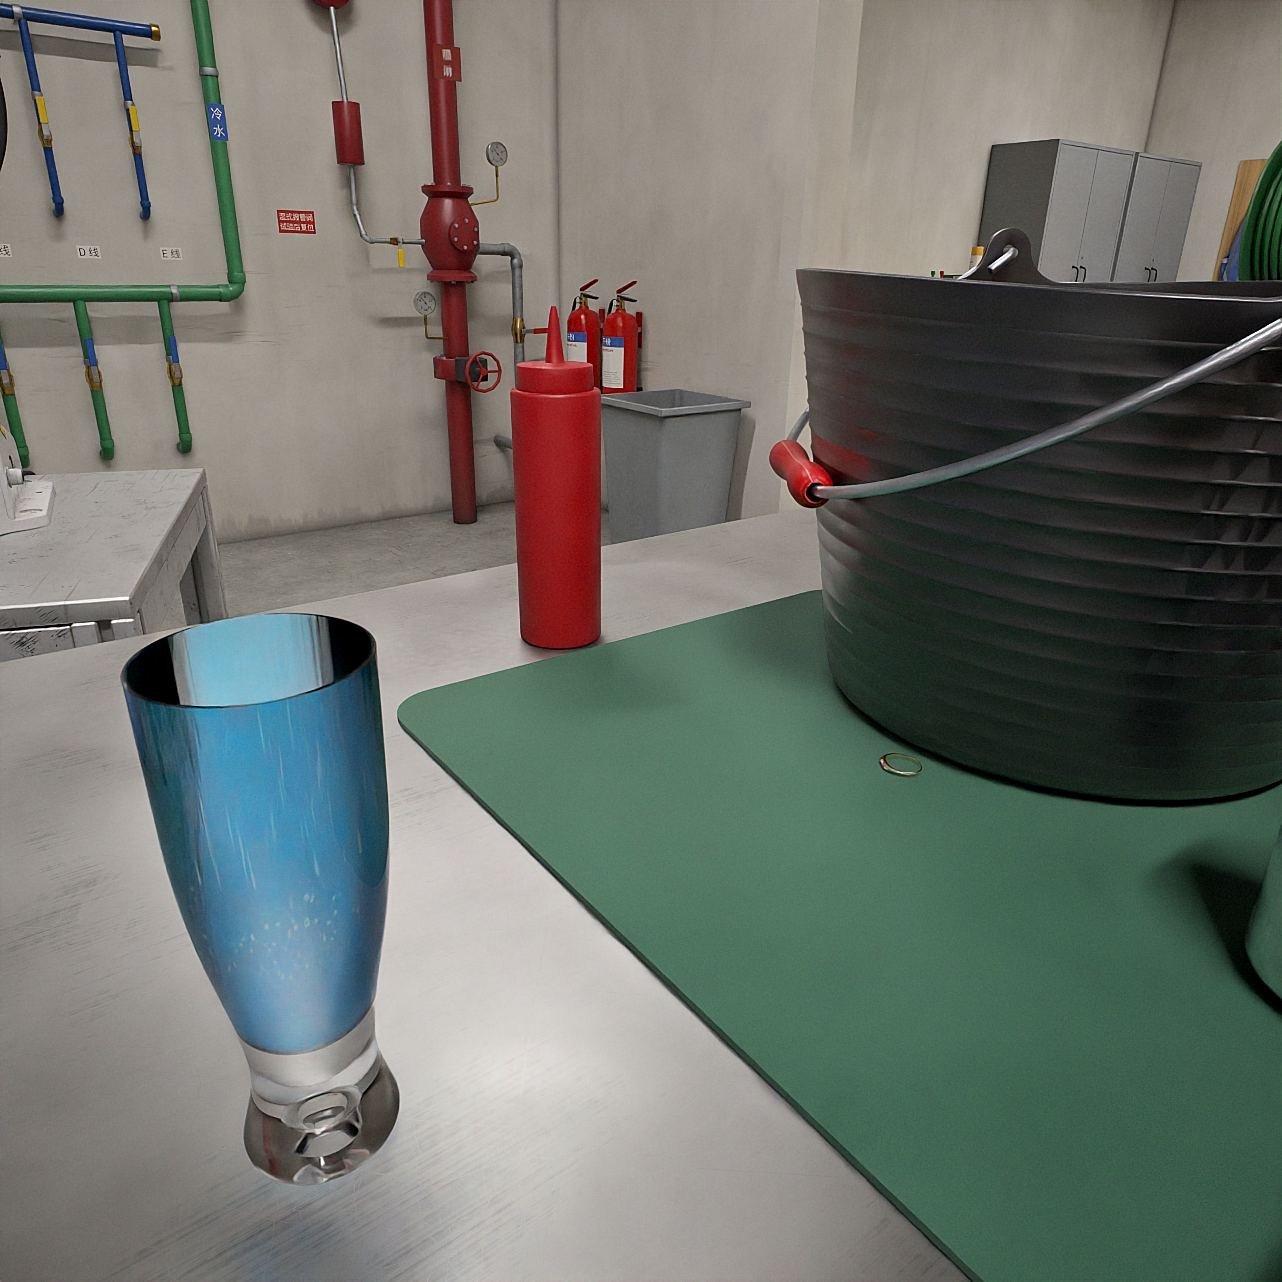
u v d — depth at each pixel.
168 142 3.178
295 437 3.746
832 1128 0.265
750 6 3.028
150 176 3.177
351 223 3.618
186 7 3.090
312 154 3.458
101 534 0.766
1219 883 0.375
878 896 0.363
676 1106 0.275
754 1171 0.256
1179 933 0.346
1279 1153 0.260
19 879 0.369
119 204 3.150
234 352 3.511
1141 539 0.357
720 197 3.317
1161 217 6.332
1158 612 0.370
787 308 3.177
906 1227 0.242
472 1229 0.239
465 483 3.973
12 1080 0.280
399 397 3.955
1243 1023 0.305
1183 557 0.356
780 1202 0.248
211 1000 0.311
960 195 5.699
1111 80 6.250
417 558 3.570
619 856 0.384
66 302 3.072
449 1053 0.292
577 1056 0.292
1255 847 0.399
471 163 3.826
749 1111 0.274
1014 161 5.635
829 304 0.423
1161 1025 0.303
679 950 0.332
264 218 3.429
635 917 0.349
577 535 0.569
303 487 3.829
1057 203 5.576
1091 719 0.402
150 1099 0.274
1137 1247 0.234
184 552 0.852
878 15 4.870
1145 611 0.371
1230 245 6.439
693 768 0.452
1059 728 0.410
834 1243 0.238
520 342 3.951
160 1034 0.297
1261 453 0.331
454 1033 0.300
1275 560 0.353
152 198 3.201
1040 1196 0.247
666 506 3.314
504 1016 0.307
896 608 0.442
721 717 0.503
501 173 3.916
